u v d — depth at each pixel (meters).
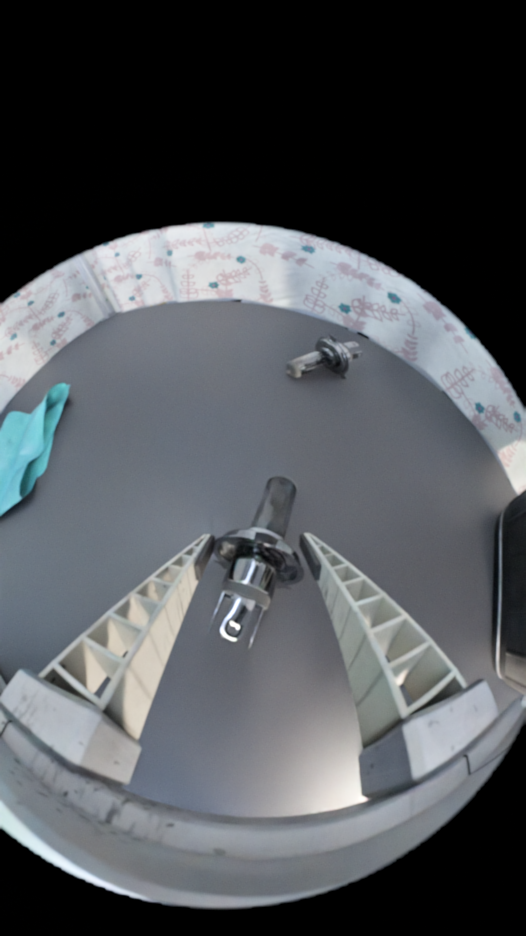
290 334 0.142
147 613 0.056
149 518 0.125
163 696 0.111
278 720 0.102
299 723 0.100
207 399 0.133
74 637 0.121
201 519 0.121
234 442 0.125
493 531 0.089
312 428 0.122
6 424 0.136
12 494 0.127
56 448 0.148
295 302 0.143
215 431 0.128
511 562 0.053
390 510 0.109
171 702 0.110
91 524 0.130
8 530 0.145
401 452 0.112
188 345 0.151
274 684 0.105
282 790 0.091
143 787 0.101
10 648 0.129
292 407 0.125
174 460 0.128
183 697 0.109
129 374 0.152
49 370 0.209
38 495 0.143
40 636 0.125
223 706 0.106
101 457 0.137
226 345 0.145
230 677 0.108
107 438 0.139
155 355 0.154
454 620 0.092
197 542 0.093
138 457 0.132
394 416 0.116
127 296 0.175
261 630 0.110
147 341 0.165
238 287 0.146
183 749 0.104
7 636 0.131
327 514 0.114
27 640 0.127
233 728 0.104
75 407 0.156
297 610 0.109
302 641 0.107
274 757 0.098
